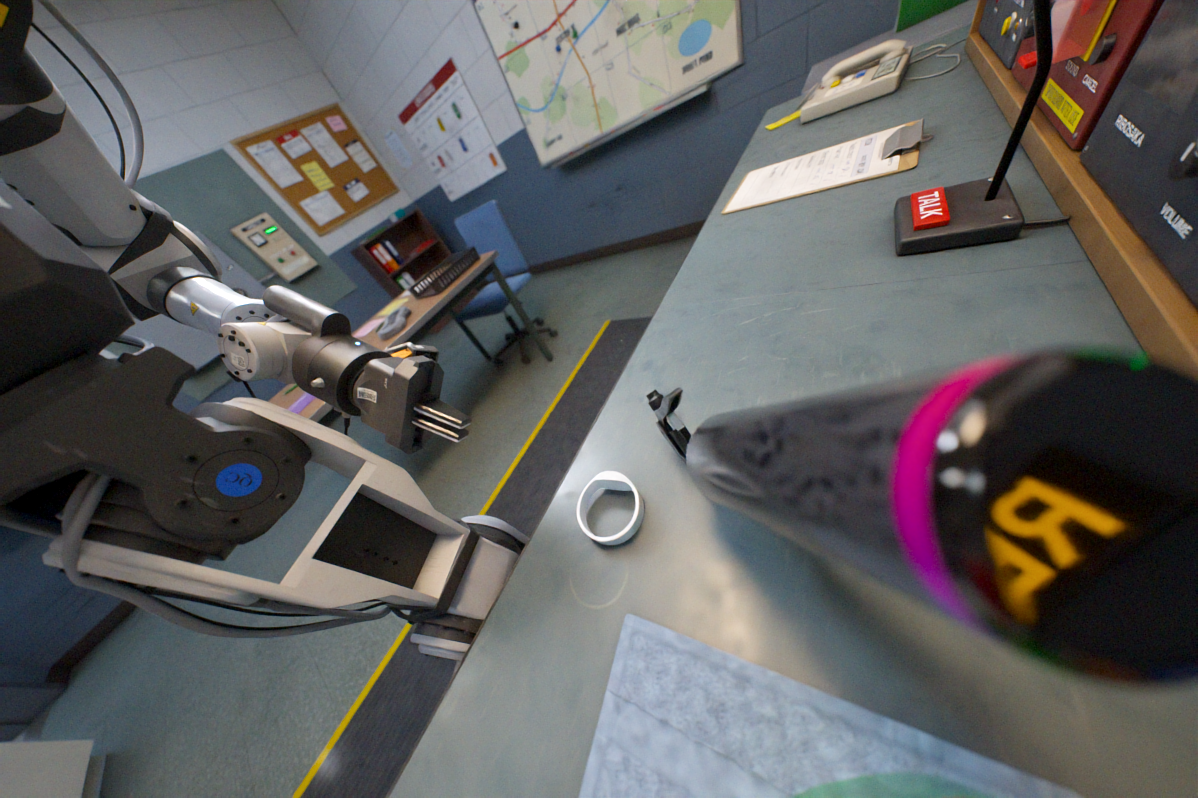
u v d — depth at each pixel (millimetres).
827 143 726
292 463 322
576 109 2162
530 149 2525
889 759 169
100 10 1982
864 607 213
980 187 394
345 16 2394
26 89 276
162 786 1237
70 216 341
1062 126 381
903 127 586
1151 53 276
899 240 397
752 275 514
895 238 421
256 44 2509
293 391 1482
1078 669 61
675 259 2333
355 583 327
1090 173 333
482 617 441
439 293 1510
